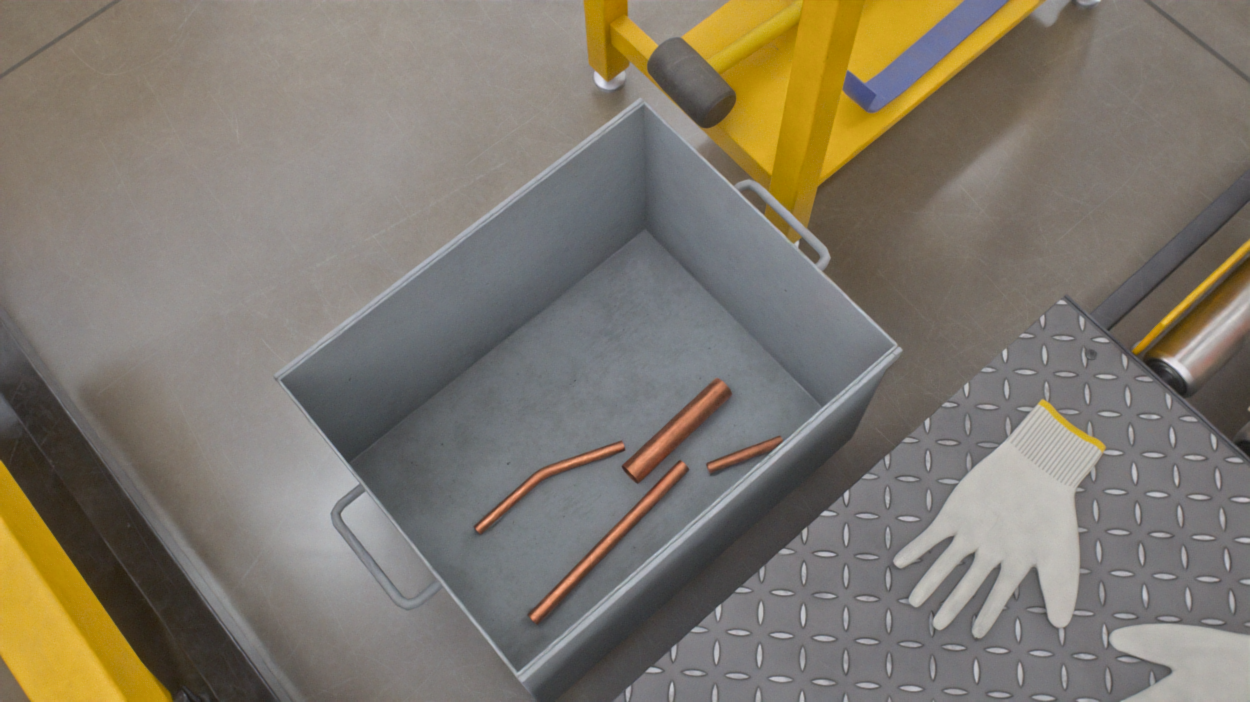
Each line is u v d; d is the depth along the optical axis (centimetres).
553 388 143.5
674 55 139.1
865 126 141.6
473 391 143.6
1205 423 117.3
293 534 142.3
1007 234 154.3
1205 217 141.6
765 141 141.2
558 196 127.5
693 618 137.5
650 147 131.9
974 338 149.1
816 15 109.8
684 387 143.1
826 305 121.6
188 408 148.4
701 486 138.6
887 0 148.1
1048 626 109.9
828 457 138.7
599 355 144.9
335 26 168.8
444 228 156.7
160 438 147.1
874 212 155.9
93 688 68.8
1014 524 113.0
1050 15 166.4
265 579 140.4
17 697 136.2
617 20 149.8
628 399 142.7
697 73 138.1
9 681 136.9
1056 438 116.0
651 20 167.8
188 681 135.6
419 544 137.0
